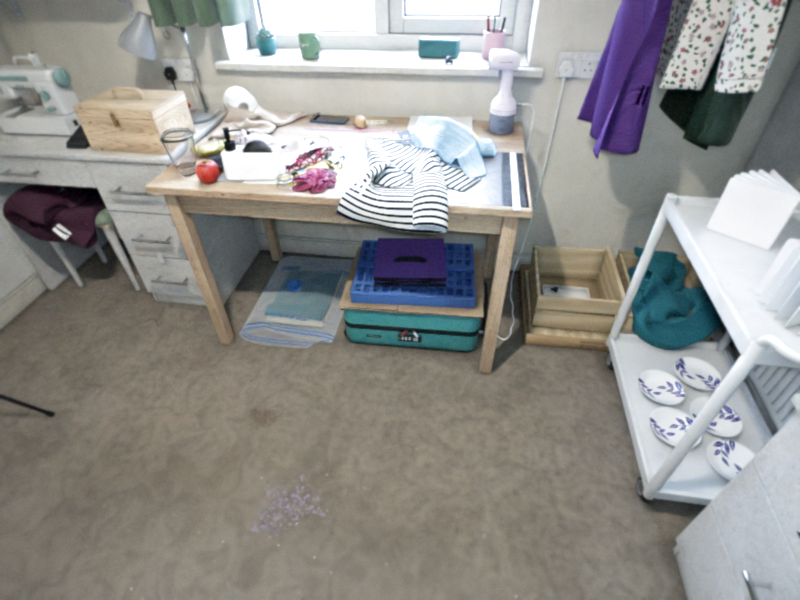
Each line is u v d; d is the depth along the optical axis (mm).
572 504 1400
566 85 1717
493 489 1442
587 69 1662
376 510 1399
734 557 995
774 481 897
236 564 1290
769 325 972
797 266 928
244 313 2090
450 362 1844
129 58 1917
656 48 1259
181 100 1683
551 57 1664
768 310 1008
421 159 1475
